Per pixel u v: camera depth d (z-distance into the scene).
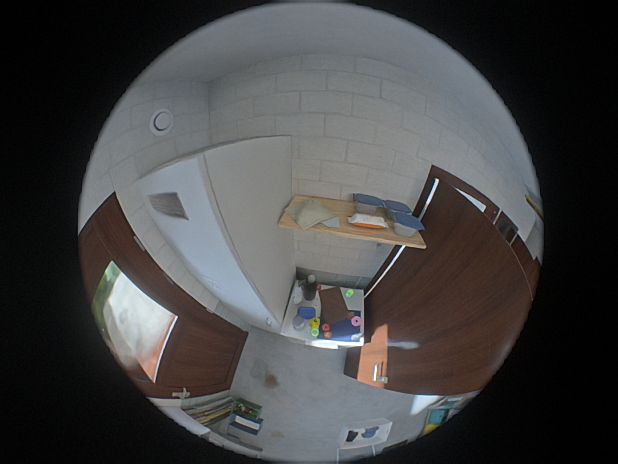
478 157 0.322
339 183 0.710
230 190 0.279
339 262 1.134
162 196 0.237
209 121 0.530
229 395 0.674
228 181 0.265
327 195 0.768
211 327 0.785
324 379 1.054
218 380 0.652
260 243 0.489
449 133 0.348
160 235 0.425
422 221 0.663
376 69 0.272
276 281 0.743
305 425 0.474
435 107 0.295
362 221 0.552
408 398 0.561
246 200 0.355
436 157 0.466
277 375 1.066
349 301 1.144
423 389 0.170
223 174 0.243
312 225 0.565
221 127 0.562
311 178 0.720
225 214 0.278
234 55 0.182
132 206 0.240
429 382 0.175
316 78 0.367
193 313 0.624
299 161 0.667
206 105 0.439
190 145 0.481
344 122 0.499
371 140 0.527
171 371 0.236
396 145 0.507
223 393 0.615
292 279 1.222
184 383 0.268
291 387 0.951
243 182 0.323
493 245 0.170
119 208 0.170
